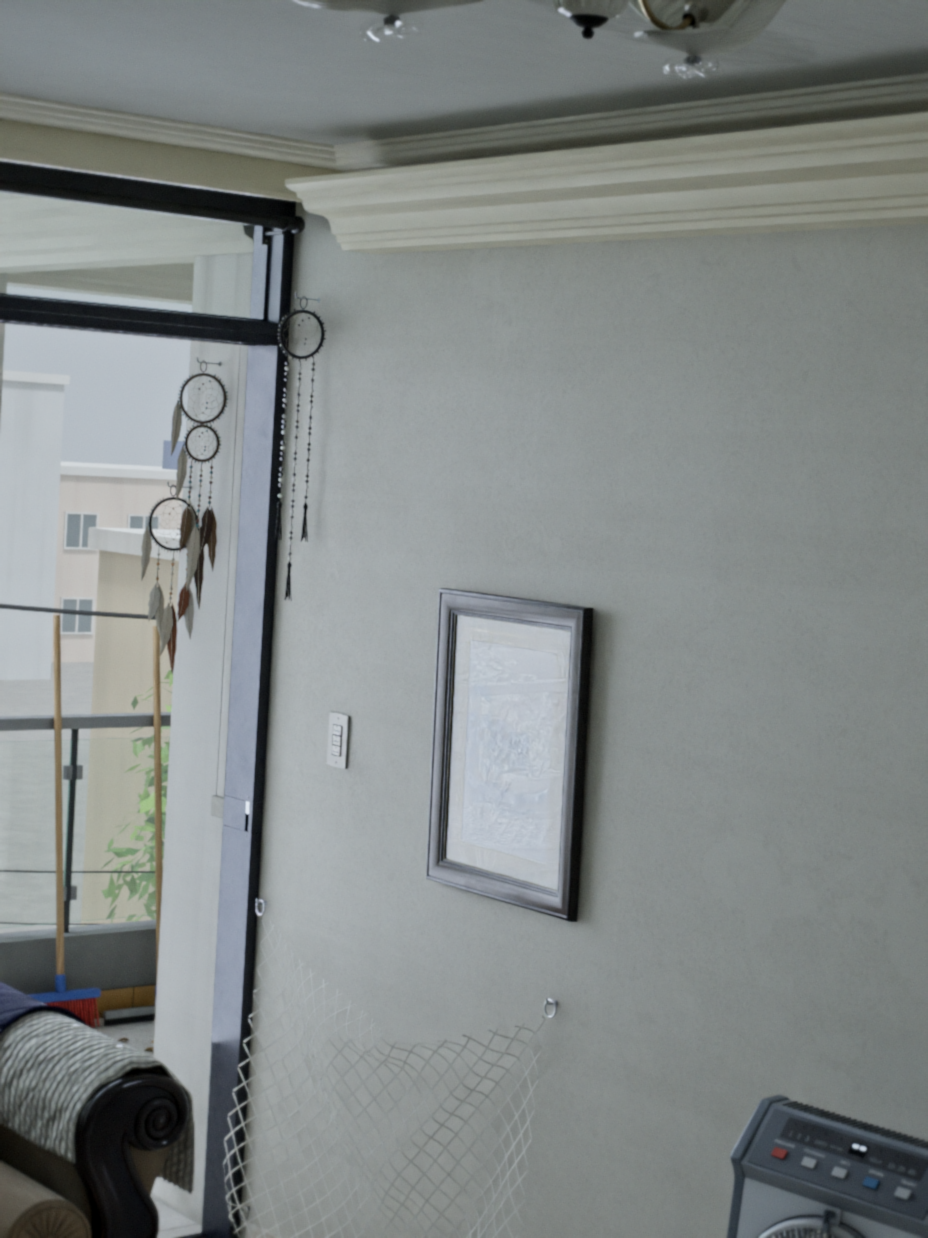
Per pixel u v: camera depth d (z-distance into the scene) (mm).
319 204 4682
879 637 3742
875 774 3747
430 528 4693
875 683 3748
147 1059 3935
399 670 4774
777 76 3693
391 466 4799
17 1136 4070
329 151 4858
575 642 4283
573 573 4341
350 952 4908
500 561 4514
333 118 4460
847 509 3798
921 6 3086
